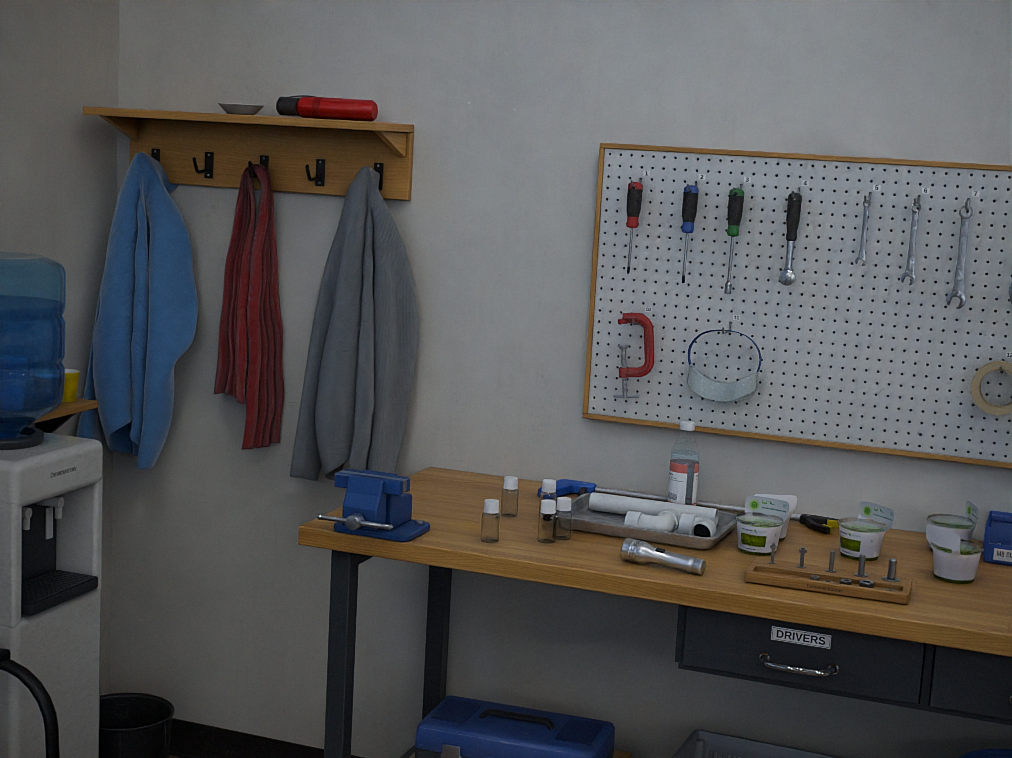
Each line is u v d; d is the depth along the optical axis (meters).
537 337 3.637
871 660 2.825
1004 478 3.308
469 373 3.709
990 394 3.271
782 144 3.381
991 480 3.318
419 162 3.684
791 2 3.335
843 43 3.308
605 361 3.559
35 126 3.653
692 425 3.395
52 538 3.432
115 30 3.909
